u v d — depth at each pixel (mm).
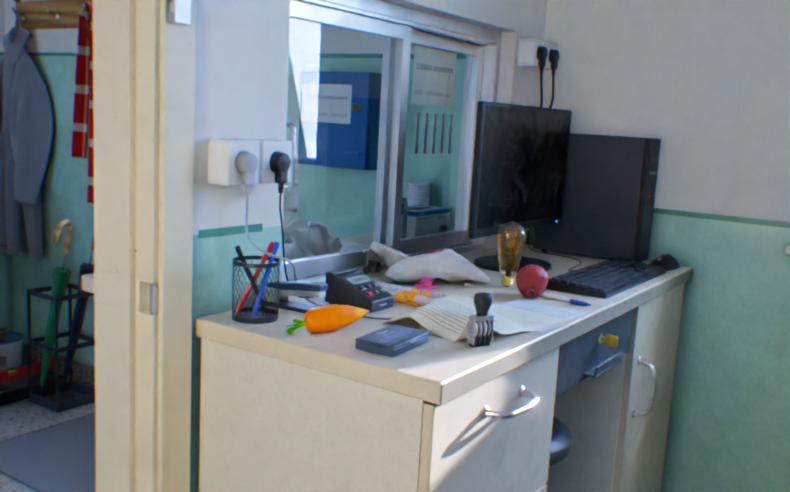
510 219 1930
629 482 1962
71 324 3541
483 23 2024
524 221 1997
